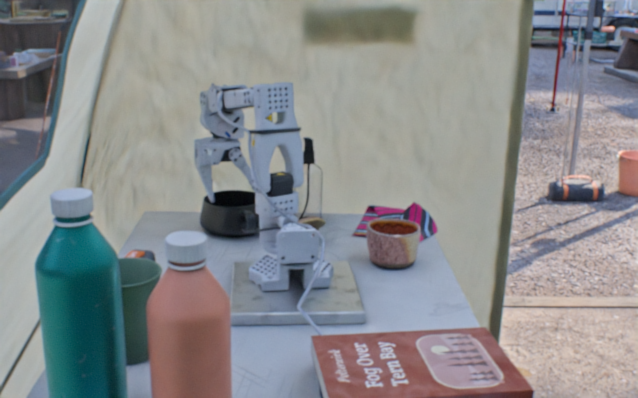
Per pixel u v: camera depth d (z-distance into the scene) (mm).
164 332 601
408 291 965
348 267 998
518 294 3040
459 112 1318
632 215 4066
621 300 2977
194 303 599
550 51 12626
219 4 1257
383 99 1315
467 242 1393
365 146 1342
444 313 904
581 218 4006
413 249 1026
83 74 1116
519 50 1286
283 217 958
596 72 10052
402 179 1354
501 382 678
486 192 1364
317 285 928
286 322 866
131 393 723
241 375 759
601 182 4699
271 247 988
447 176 1351
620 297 3004
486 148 1339
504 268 1410
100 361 636
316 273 870
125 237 1390
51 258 610
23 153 874
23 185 922
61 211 607
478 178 1355
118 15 1264
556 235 3732
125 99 1312
